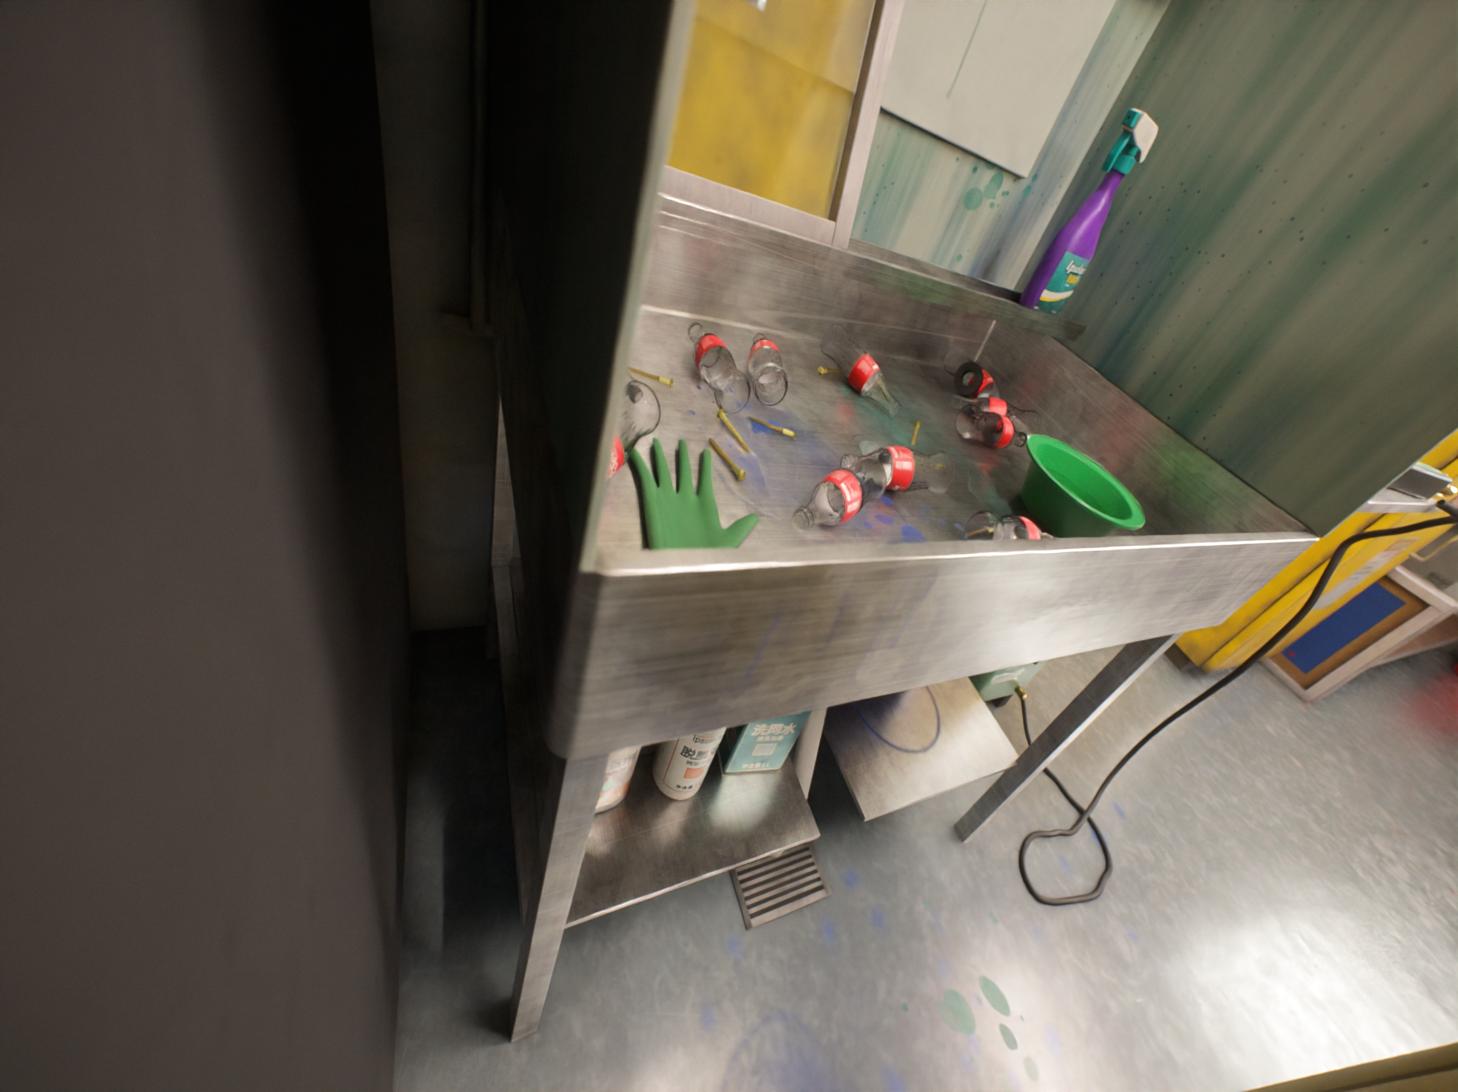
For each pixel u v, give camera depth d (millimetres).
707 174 692
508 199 538
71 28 107
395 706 734
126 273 118
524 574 466
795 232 748
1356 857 1759
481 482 1015
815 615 400
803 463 752
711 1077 853
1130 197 1005
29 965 93
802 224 748
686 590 327
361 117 500
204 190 157
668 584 318
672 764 810
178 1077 142
